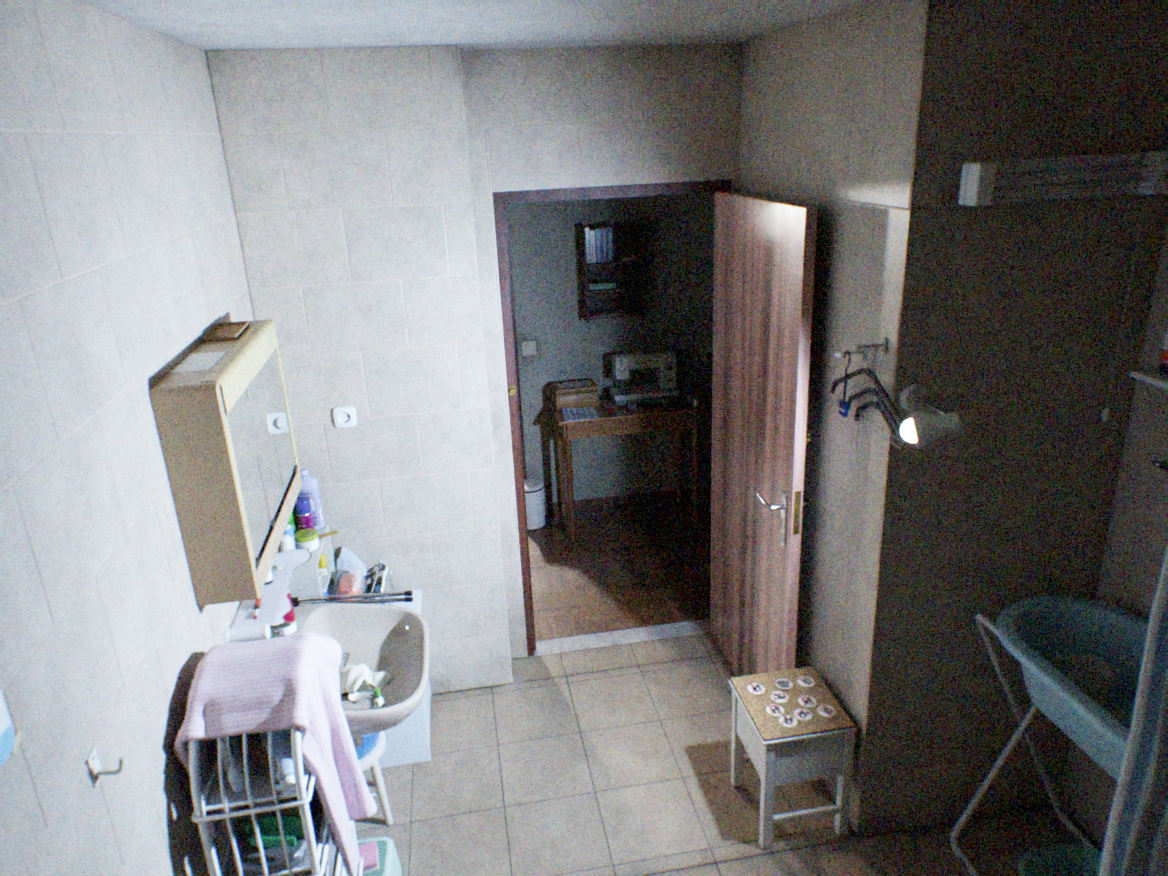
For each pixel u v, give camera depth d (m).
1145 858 1.585
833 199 2.549
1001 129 2.113
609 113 3.158
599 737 3.345
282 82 2.780
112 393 1.713
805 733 2.664
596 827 2.917
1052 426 2.429
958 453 2.404
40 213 1.487
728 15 2.389
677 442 5.243
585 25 2.467
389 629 2.881
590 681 3.687
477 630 3.580
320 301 3.027
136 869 1.619
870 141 2.303
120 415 1.742
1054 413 2.415
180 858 1.843
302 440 3.182
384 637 2.870
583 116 3.146
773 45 2.879
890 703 2.666
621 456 5.290
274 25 2.212
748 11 2.325
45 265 1.485
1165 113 2.174
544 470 5.231
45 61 1.571
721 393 3.474
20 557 1.310
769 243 2.810
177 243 2.227
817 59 2.568
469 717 3.493
